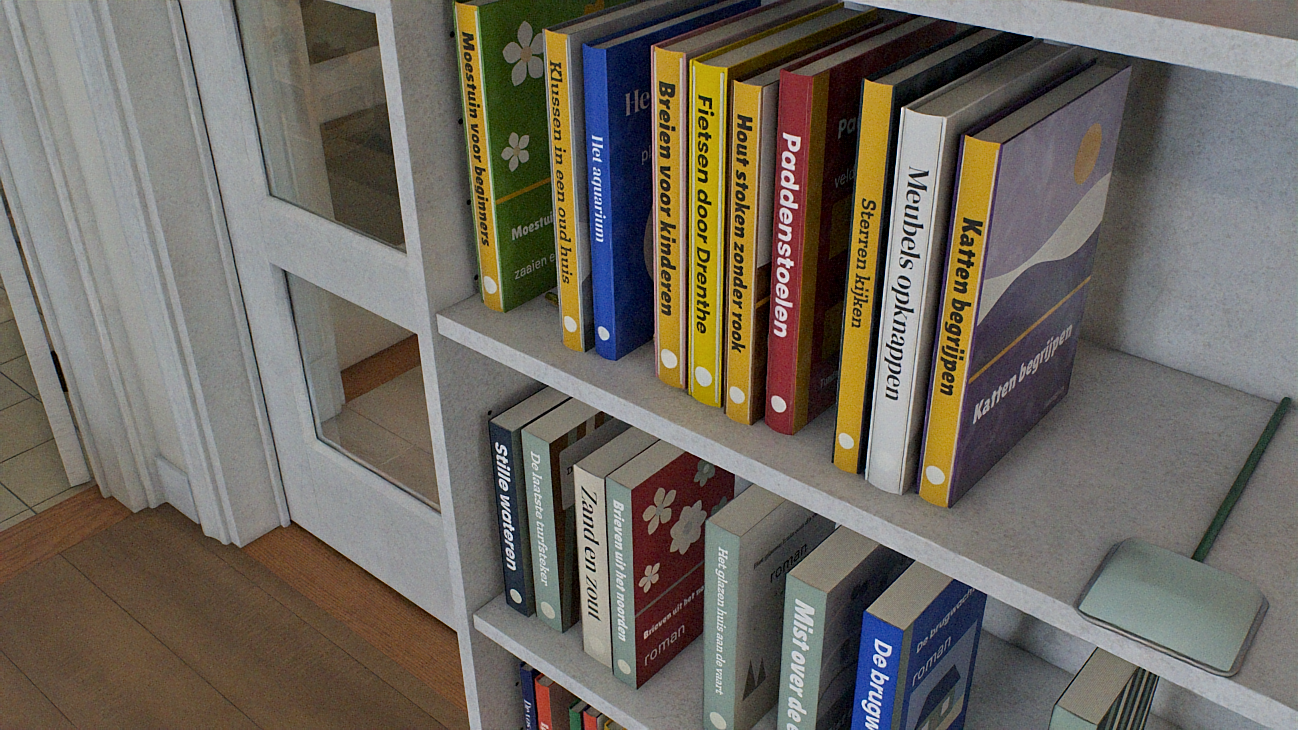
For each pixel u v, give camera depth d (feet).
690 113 2.360
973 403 2.243
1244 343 2.638
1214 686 1.976
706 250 2.476
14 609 7.012
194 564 7.332
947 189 2.066
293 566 7.304
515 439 3.238
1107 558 2.191
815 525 3.068
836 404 2.401
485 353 2.974
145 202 6.301
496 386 3.325
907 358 2.226
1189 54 1.596
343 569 7.275
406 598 7.049
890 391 2.280
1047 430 2.565
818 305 2.453
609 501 3.033
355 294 5.981
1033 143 2.044
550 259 3.102
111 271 7.000
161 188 6.237
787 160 2.258
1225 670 1.955
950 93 2.105
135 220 6.383
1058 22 1.694
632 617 3.181
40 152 6.528
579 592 3.499
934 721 2.918
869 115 2.067
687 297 2.604
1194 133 2.524
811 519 3.037
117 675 6.555
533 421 3.244
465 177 2.973
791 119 2.213
